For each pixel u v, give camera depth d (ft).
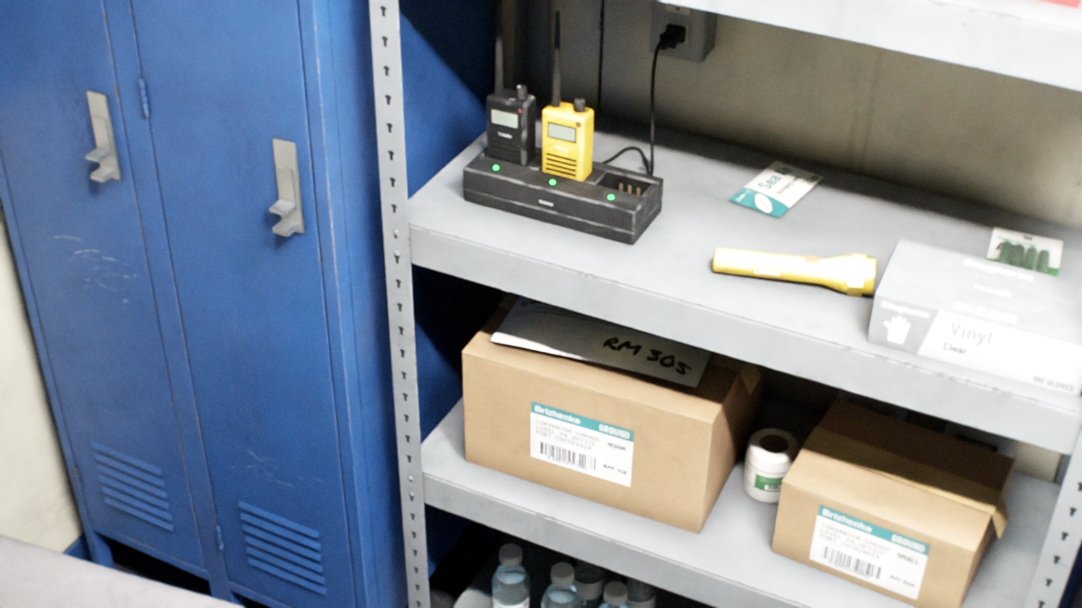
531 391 6.126
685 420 5.834
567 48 6.480
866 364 5.015
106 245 6.388
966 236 5.654
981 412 4.891
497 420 6.314
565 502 6.327
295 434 6.466
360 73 5.513
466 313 7.091
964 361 4.908
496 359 6.134
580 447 6.179
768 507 6.304
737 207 5.826
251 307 6.134
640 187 5.714
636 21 6.236
